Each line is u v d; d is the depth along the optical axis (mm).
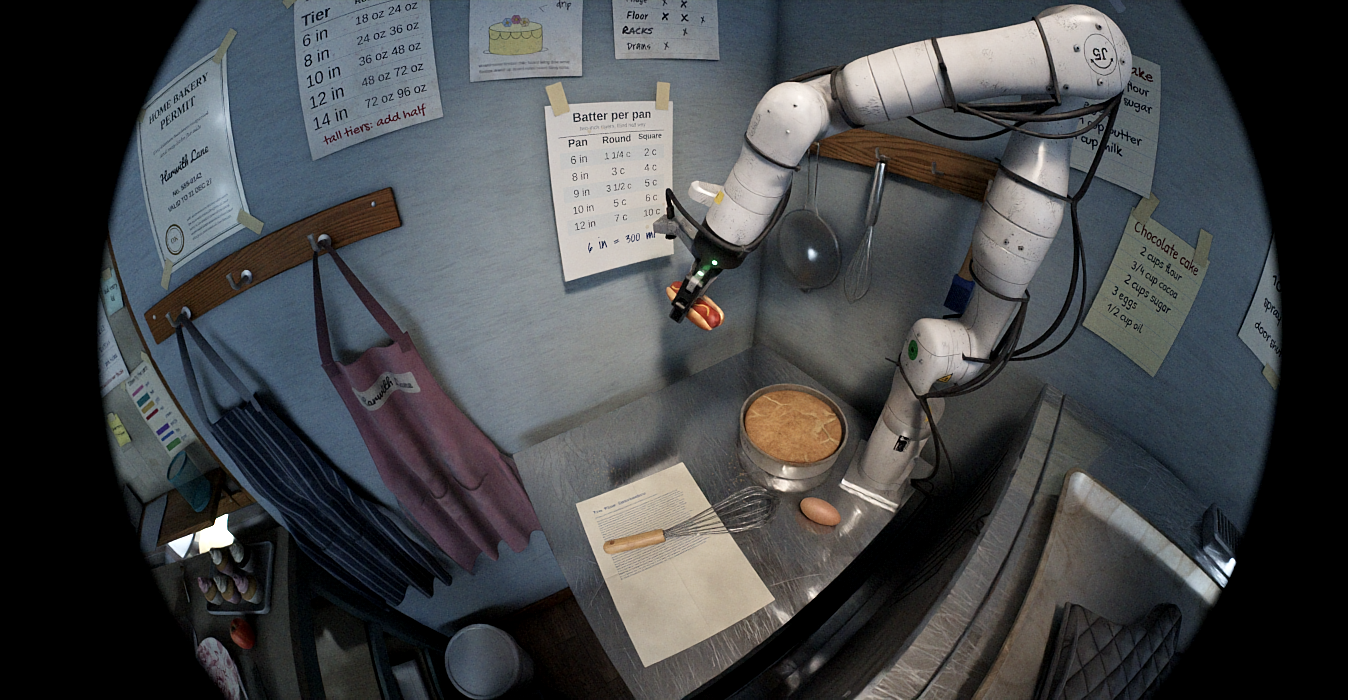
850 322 763
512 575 959
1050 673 104
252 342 332
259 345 342
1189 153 141
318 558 478
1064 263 369
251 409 321
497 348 628
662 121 564
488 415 676
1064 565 179
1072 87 166
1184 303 205
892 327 677
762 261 934
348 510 518
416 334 523
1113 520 187
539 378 712
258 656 199
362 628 600
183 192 167
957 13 347
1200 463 175
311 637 362
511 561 924
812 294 830
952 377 434
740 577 489
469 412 647
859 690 157
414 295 495
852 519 560
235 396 325
